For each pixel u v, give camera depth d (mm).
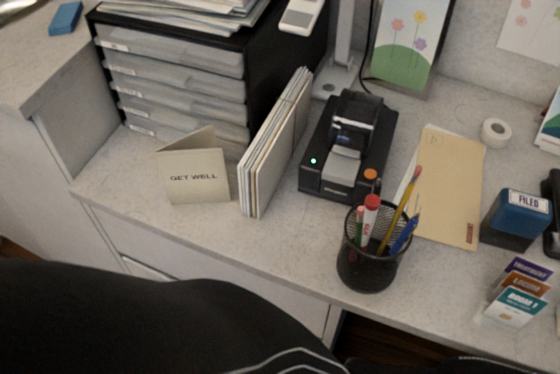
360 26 821
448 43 769
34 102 542
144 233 710
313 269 576
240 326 184
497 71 766
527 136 725
